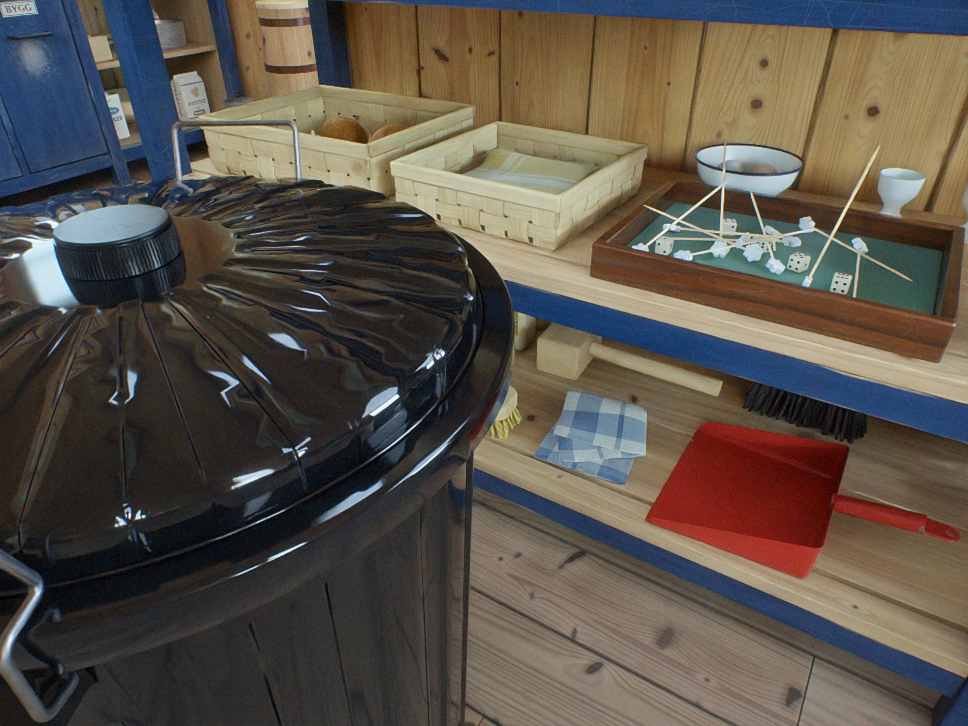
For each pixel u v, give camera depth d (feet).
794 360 2.058
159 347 1.109
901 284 2.219
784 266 2.296
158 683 1.048
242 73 8.810
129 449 0.947
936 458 3.074
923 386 1.886
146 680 1.035
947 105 2.693
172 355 1.093
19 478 0.904
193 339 1.130
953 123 2.716
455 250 1.552
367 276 1.367
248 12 8.283
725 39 3.004
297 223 1.562
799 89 2.944
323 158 3.004
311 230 1.521
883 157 2.888
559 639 2.797
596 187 2.657
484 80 3.750
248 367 1.093
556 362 3.615
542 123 3.677
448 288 1.373
